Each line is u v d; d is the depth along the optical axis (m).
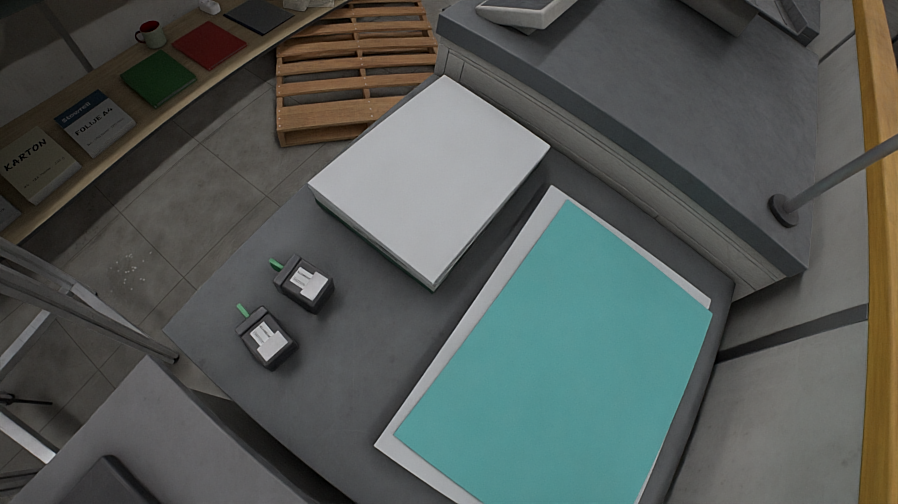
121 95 1.404
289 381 0.458
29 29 1.214
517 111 0.673
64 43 1.335
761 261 0.574
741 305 0.740
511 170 0.571
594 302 0.546
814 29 0.833
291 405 0.448
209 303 0.478
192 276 1.364
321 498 0.468
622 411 0.488
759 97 0.690
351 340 0.491
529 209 0.614
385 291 0.524
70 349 1.172
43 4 1.205
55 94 1.357
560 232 0.583
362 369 0.479
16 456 1.013
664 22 0.734
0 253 0.866
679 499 0.563
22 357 1.128
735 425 0.557
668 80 0.638
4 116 1.298
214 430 0.377
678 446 0.498
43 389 1.104
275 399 0.447
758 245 0.553
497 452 0.446
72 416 1.092
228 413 0.516
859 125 0.661
